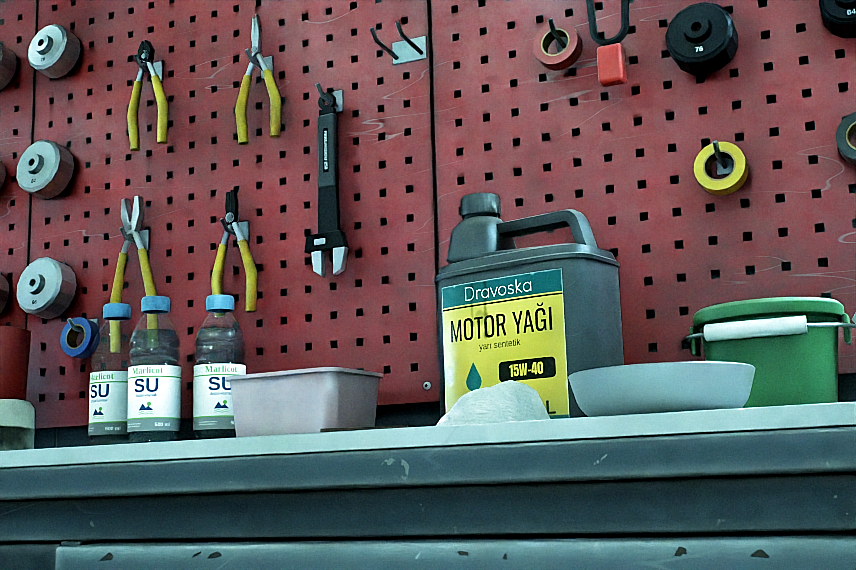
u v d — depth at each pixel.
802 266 1.218
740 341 1.057
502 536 1.222
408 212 1.438
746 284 1.241
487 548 0.635
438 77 1.449
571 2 1.384
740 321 1.041
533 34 1.400
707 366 0.798
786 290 1.222
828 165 1.223
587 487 0.649
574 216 1.183
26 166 1.664
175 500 0.771
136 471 0.764
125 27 1.696
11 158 1.758
